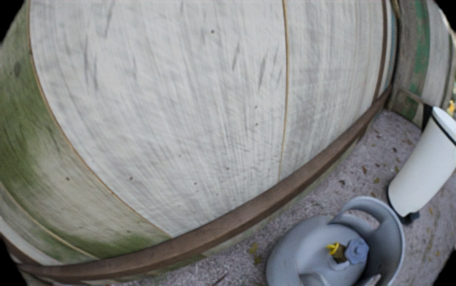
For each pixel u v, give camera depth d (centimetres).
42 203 9.5
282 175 38.7
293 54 19.7
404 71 81.0
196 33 12.7
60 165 10.8
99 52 8.8
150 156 17.5
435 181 18.3
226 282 44.3
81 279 16.3
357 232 24.8
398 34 63.1
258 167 30.6
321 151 45.2
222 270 49.0
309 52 20.9
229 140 22.7
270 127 25.8
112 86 11.3
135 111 13.9
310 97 27.2
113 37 8.8
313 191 72.6
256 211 33.7
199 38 13.1
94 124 11.8
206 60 14.8
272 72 19.8
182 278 46.1
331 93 31.0
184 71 14.4
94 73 9.5
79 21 5.7
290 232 35.5
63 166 11.1
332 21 19.2
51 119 8.3
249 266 49.2
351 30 23.1
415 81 70.2
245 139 24.3
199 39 13.2
